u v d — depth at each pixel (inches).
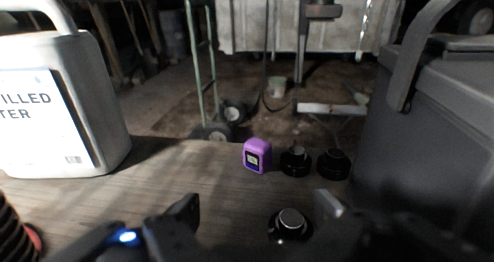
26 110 11.53
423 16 6.09
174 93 108.75
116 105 14.59
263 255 2.83
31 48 10.16
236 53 185.52
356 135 72.08
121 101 101.67
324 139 70.54
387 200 8.48
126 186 13.42
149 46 224.64
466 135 5.07
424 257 3.39
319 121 76.28
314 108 81.08
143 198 12.57
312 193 12.57
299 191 12.72
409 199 7.10
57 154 12.91
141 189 13.17
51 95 11.12
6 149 12.75
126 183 13.64
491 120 4.36
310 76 126.79
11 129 12.10
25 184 13.79
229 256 2.83
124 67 154.66
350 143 68.26
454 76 5.58
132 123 82.95
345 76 125.17
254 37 109.46
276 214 10.17
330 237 2.75
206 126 62.27
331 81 117.98
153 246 2.88
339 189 12.78
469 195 4.93
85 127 12.37
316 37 104.47
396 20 95.70
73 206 12.20
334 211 4.18
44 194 13.02
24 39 10.05
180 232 3.03
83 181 13.89
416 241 3.09
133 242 3.69
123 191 13.07
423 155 6.52
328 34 102.96
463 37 7.45
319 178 13.59
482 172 4.64
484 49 6.56
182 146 16.91
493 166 4.44
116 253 3.61
